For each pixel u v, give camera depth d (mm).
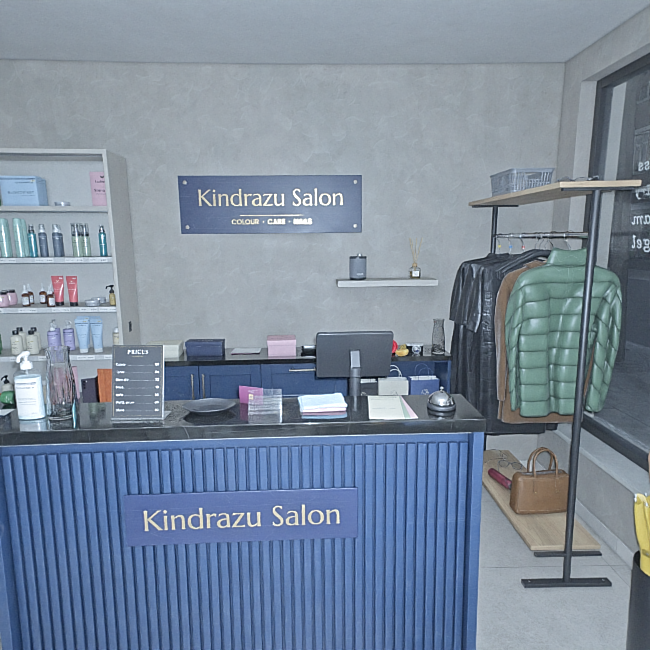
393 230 3134
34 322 3117
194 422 1416
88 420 1445
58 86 2915
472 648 1563
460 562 1548
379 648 1589
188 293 3152
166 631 1548
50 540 1480
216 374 2926
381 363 1756
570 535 2285
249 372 2932
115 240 2796
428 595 1564
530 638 2041
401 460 1482
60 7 2243
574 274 2237
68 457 1443
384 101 2999
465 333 2951
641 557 1802
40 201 2852
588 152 2905
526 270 2388
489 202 2820
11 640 1493
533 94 3027
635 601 1781
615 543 2577
